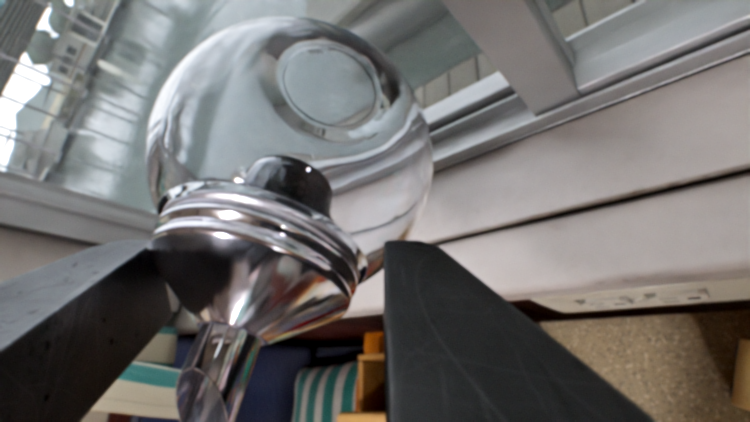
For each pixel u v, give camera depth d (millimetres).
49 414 70
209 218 83
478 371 56
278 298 86
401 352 60
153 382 361
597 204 188
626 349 369
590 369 57
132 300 94
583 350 394
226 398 82
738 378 253
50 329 70
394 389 53
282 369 967
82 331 78
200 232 80
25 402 65
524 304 452
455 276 84
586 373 56
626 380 362
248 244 80
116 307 88
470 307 72
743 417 304
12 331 66
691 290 215
